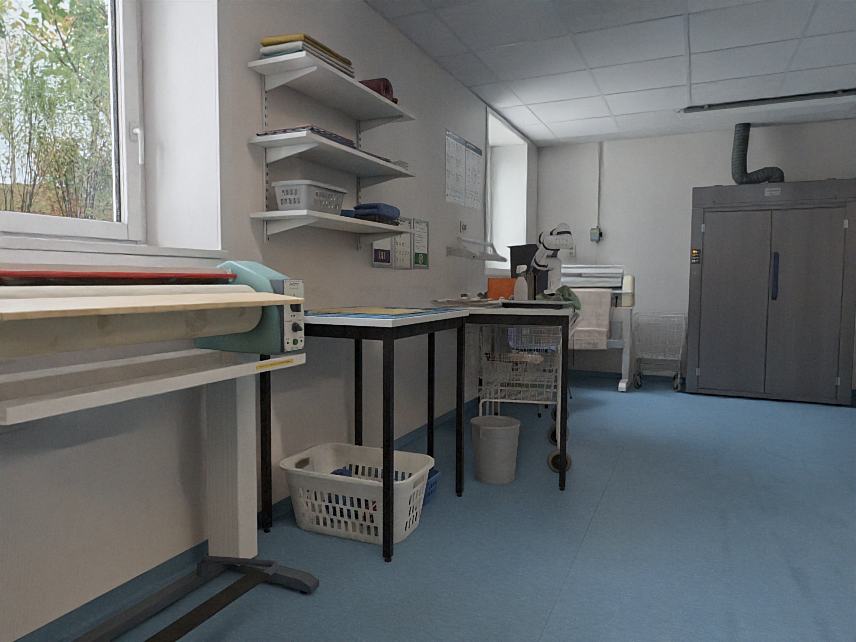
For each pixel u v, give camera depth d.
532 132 5.483
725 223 4.888
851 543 2.207
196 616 1.422
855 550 2.150
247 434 1.916
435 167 3.763
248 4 2.177
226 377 1.452
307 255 2.556
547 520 2.402
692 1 2.896
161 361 1.674
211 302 1.406
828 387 4.640
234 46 2.119
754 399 4.891
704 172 5.451
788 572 1.984
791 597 1.827
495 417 3.019
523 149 5.700
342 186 2.789
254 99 2.222
